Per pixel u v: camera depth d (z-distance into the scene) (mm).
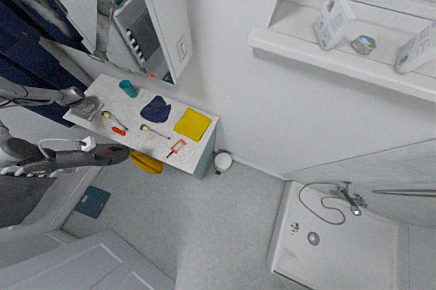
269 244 1355
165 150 755
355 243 1272
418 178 628
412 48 299
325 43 320
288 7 379
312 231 1297
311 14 371
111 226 1383
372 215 1322
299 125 636
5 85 400
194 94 748
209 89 660
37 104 592
